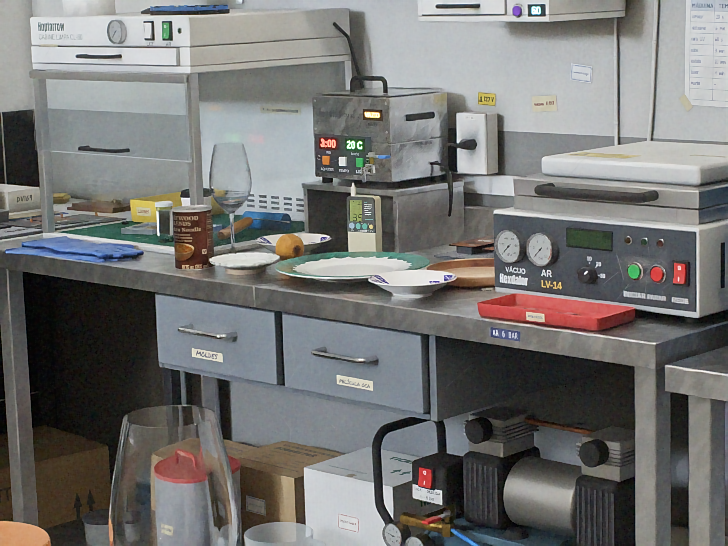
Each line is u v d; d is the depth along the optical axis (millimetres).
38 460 4287
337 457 3742
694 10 3228
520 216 2921
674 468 3404
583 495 3021
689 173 2770
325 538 3660
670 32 3273
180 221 3369
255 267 3299
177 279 3340
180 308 3352
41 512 4300
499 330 2811
